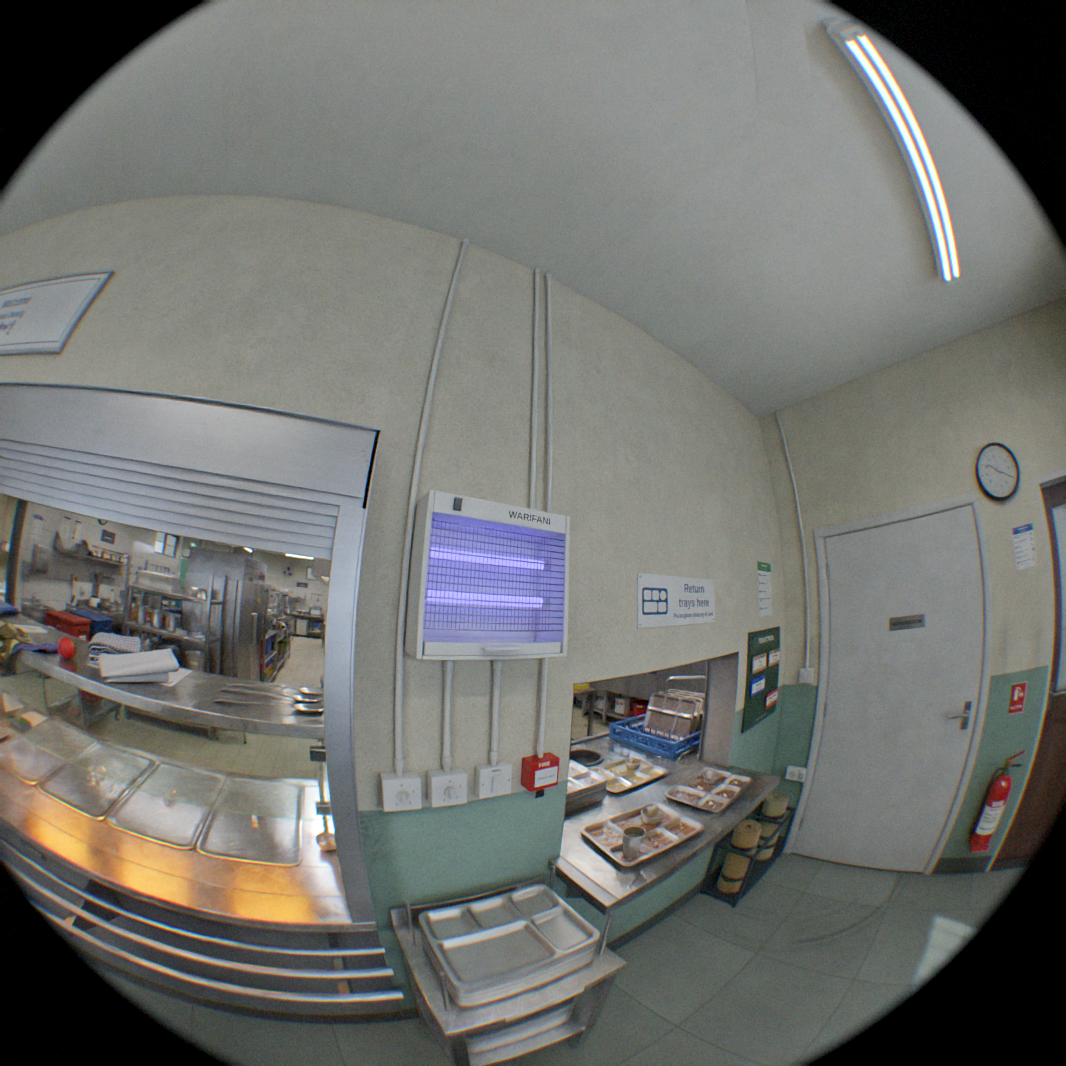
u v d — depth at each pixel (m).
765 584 1.587
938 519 0.906
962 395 0.706
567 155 0.658
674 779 1.196
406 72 0.336
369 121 0.486
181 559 6.091
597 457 1.093
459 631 0.766
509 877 0.664
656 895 0.885
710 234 0.858
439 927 0.434
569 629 0.917
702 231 0.856
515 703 0.800
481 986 0.255
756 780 1.016
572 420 1.072
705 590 1.263
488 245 1.046
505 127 0.566
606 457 1.114
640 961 0.615
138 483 0.419
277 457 0.562
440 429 0.845
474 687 0.760
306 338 0.704
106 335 0.389
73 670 0.316
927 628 0.886
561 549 0.820
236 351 0.607
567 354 1.133
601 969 0.336
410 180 0.741
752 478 1.729
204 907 0.212
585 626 0.945
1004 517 0.515
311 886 0.452
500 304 1.034
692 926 0.768
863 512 1.334
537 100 0.466
